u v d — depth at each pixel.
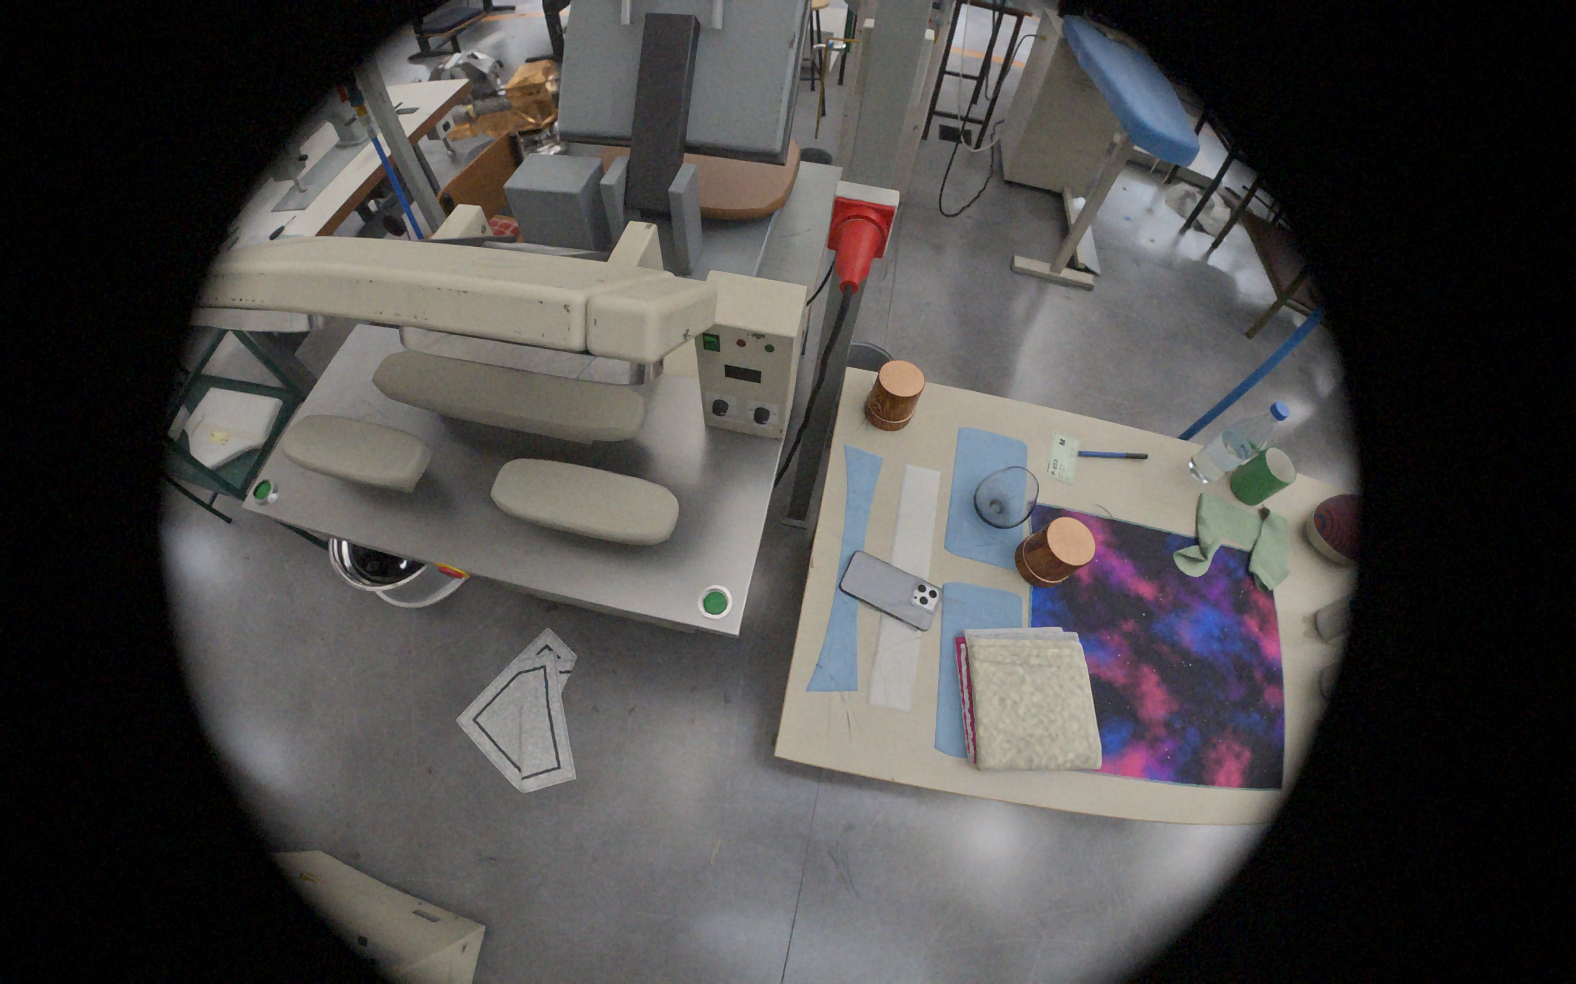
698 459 0.895
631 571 0.806
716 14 0.846
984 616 0.793
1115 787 0.686
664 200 0.999
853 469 0.899
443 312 0.471
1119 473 0.912
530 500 0.749
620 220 1.025
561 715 1.466
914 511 0.867
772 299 0.712
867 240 0.681
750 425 0.892
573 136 1.036
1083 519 0.868
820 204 1.337
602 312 0.450
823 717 0.726
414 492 0.854
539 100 2.359
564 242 1.088
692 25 0.861
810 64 3.121
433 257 0.564
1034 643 0.745
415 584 1.516
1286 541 0.848
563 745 1.433
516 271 0.520
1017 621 0.791
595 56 0.938
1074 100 2.157
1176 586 0.818
